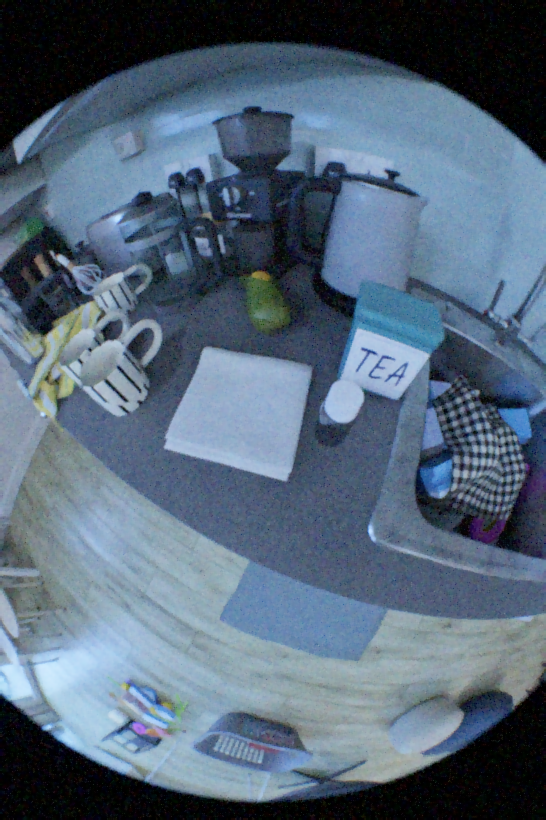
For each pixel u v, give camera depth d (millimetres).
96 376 274
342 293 323
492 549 172
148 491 243
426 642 660
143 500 1122
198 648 769
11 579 755
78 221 522
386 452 246
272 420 263
